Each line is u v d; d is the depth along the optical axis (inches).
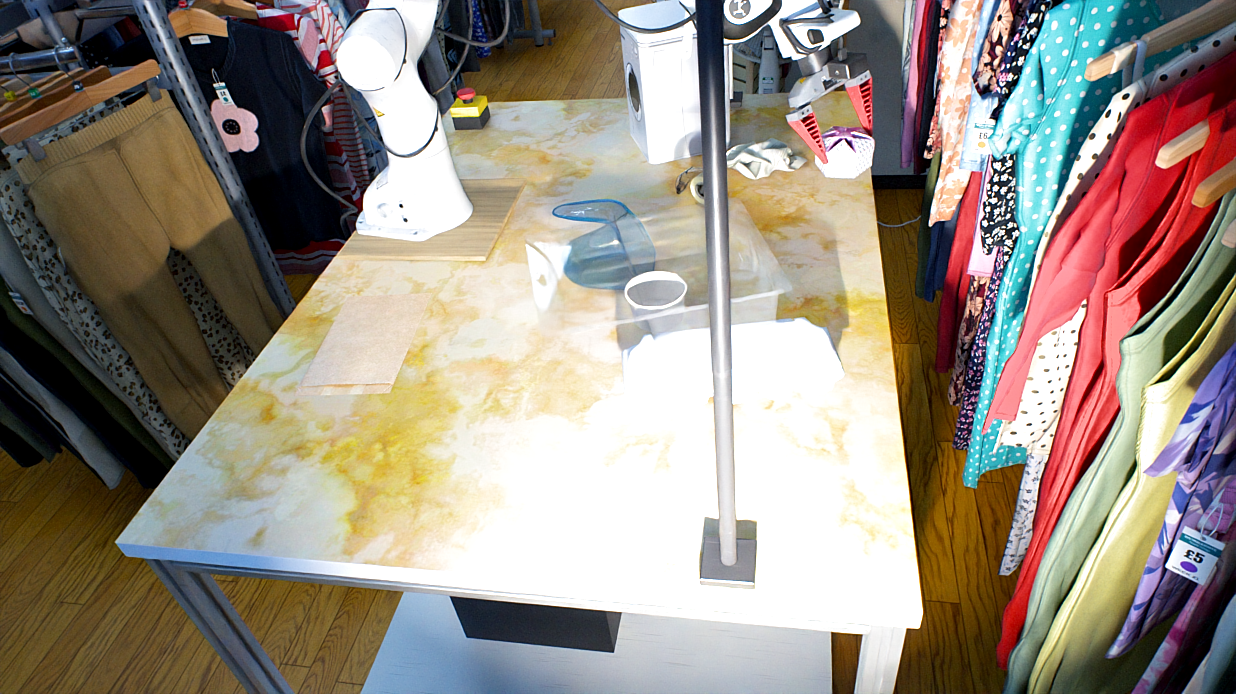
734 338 44.50
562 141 71.20
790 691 58.58
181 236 73.15
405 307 54.14
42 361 72.62
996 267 54.83
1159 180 33.81
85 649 78.29
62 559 87.25
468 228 60.55
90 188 64.99
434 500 40.98
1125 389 33.08
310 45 80.35
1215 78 31.29
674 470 40.84
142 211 69.33
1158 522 36.23
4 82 68.28
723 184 24.05
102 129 65.32
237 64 76.88
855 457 40.26
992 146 45.47
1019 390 40.30
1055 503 41.23
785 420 42.69
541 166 67.95
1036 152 45.23
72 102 63.04
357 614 78.11
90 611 81.65
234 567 41.71
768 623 36.55
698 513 38.63
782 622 36.32
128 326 70.34
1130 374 32.36
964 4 55.06
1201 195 27.45
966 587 73.57
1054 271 35.40
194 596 44.16
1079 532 38.75
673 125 64.47
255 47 75.96
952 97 58.99
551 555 37.66
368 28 50.48
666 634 63.04
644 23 61.68
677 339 44.94
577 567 37.01
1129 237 35.44
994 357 54.53
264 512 41.56
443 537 39.12
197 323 76.57
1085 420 38.00
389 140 56.84
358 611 78.35
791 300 50.47
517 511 39.88
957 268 66.28
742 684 59.35
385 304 54.66
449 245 58.97
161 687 74.32
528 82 177.52
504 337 50.64
